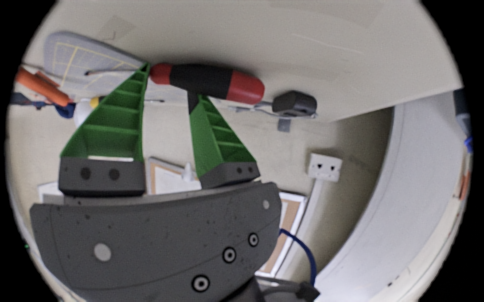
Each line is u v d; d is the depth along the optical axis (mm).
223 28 55
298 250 339
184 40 66
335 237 303
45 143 279
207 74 94
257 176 102
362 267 182
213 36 63
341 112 166
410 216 124
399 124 123
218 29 56
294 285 60
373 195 161
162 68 88
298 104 133
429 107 77
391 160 139
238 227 61
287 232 109
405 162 127
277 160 337
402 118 118
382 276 157
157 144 442
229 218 60
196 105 109
